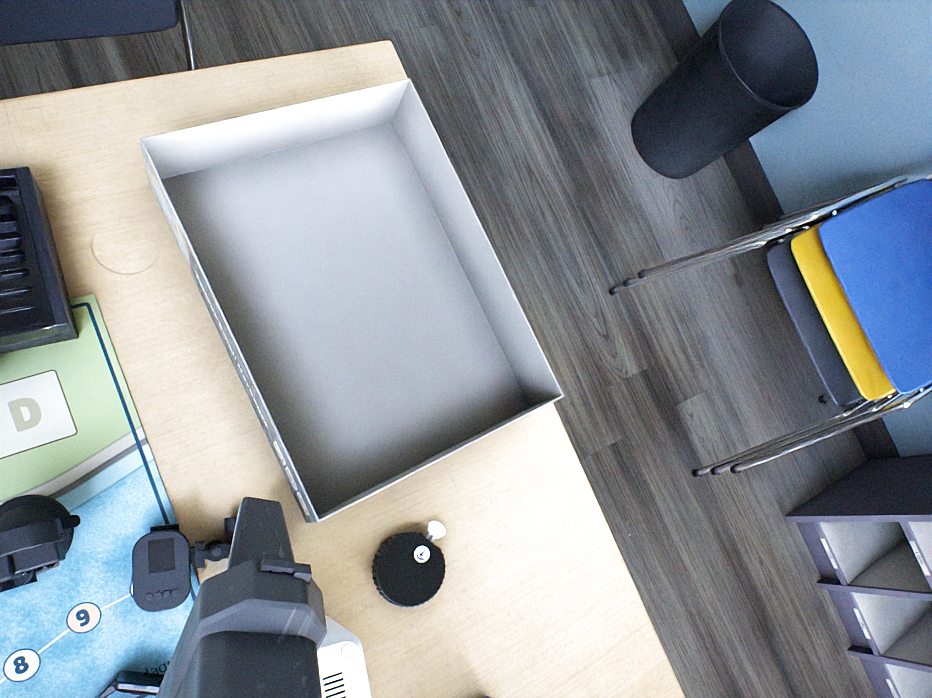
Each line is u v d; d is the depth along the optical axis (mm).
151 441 635
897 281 1329
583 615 759
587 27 1973
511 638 722
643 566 1651
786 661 1746
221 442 657
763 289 2005
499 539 741
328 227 744
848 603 1796
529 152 1796
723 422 1840
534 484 771
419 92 1710
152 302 662
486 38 1826
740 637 1710
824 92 1738
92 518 602
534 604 740
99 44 1438
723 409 1850
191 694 258
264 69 760
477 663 703
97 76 1422
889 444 1936
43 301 587
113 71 1436
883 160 1673
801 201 1905
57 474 599
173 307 668
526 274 1709
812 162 1835
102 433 619
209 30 1537
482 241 730
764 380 1928
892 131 1630
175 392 652
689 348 1853
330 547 674
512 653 719
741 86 1560
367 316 739
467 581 718
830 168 1797
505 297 735
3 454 587
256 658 268
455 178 726
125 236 666
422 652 685
